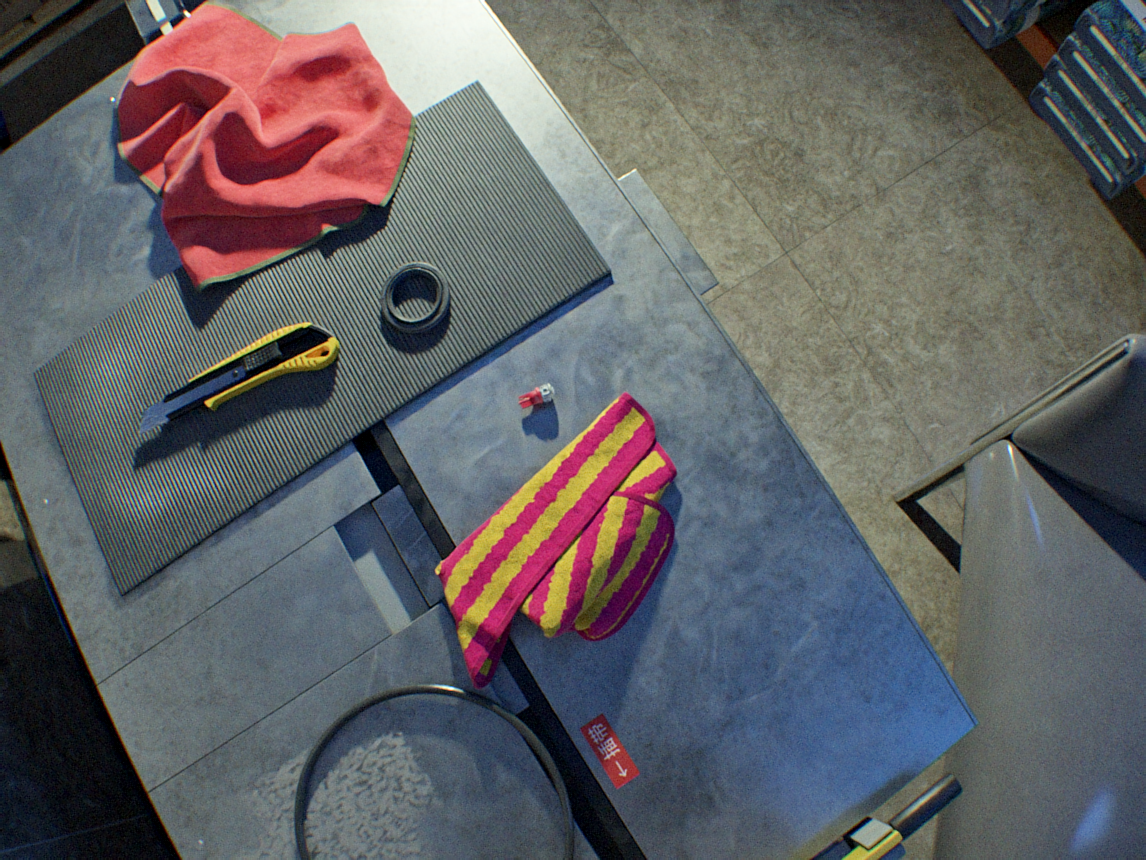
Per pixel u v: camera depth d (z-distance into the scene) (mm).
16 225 740
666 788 621
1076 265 1528
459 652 646
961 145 1589
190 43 776
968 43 1650
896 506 1424
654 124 1599
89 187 747
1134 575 915
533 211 726
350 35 760
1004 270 1525
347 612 654
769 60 1634
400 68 769
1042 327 1498
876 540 1411
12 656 1005
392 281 703
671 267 717
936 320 1502
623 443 676
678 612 652
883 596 652
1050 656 913
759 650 644
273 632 650
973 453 1109
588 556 634
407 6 786
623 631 649
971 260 1530
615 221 728
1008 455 1010
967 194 1563
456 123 748
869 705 632
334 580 659
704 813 616
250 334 704
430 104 758
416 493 675
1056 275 1523
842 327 1500
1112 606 906
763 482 674
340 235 724
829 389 1473
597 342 702
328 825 614
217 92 728
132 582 655
